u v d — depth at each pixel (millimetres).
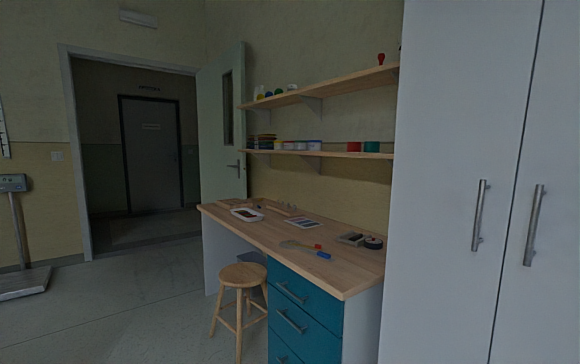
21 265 2385
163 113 4797
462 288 668
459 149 647
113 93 4243
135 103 4523
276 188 2136
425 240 737
